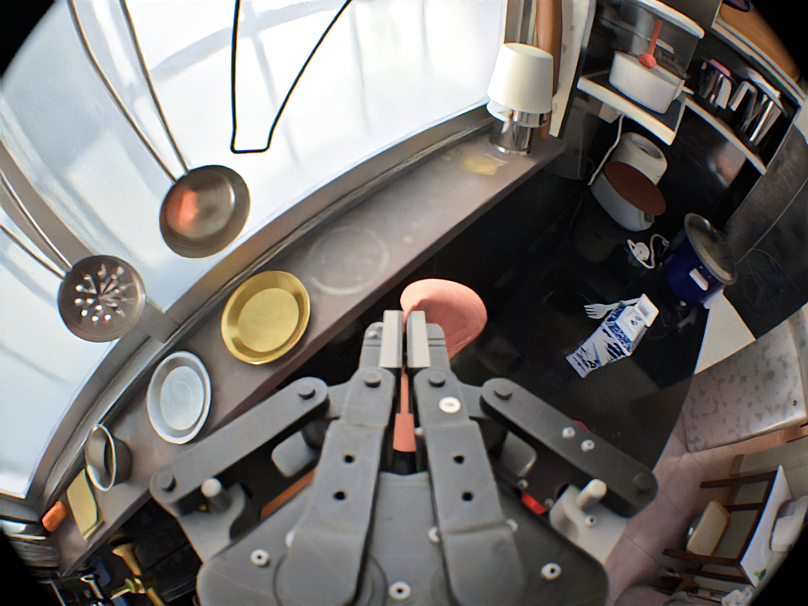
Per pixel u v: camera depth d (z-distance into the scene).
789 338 0.399
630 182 0.500
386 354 0.097
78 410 0.192
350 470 0.053
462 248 0.401
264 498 0.067
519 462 0.078
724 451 0.911
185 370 0.253
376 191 0.347
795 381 0.330
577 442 0.061
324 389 0.081
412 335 0.106
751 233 0.402
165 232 0.131
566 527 0.050
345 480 0.051
